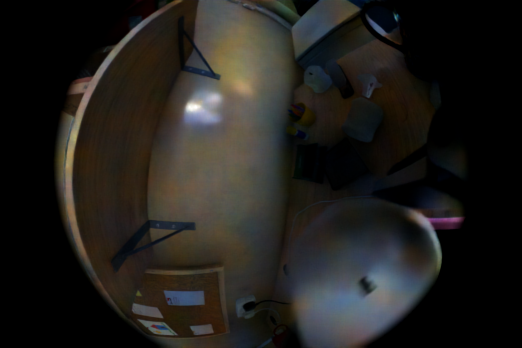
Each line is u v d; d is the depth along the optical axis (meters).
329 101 0.274
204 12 0.215
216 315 0.208
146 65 0.088
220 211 0.284
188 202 0.243
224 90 0.296
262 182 0.357
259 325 0.309
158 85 0.150
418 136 0.086
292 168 0.397
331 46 0.237
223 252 0.277
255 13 0.367
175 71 0.194
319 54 0.288
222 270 0.253
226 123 0.301
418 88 0.065
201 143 0.265
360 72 0.177
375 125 0.139
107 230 0.054
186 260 0.218
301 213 0.327
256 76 0.357
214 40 0.264
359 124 0.152
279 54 0.434
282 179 0.400
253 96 0.349
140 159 0.154
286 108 0.427
